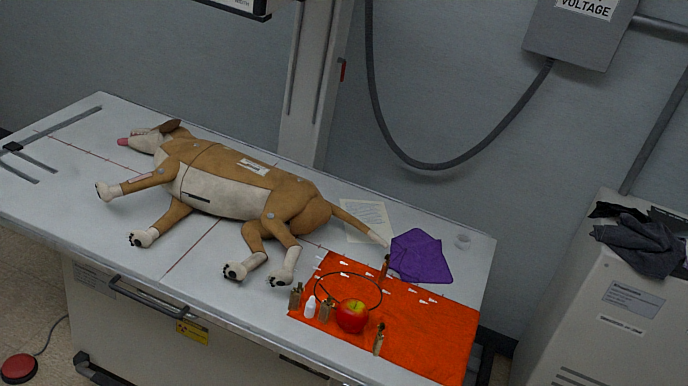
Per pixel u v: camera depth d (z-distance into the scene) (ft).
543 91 6.187
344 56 6.868
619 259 5.302
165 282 4.607
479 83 6.408
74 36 8.320
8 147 5.641
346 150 7.498
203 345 5.545
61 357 6.876
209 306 4.504
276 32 7.056
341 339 4.434
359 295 4.858
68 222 4.979
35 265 7.978
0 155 5.555
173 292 4.593
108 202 5.286
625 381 5.922
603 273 5.429
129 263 4.709
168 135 5.771
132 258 4.761
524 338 7.489
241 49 7.362
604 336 5.758
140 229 5.064
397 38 6.515
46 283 7.752
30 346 6.925
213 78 7.747
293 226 5.094
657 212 6.060
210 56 7.594
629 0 5.190
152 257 4.810
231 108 7.875
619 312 5.564
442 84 6.576
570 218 6.773
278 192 5.041
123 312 5.792
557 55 5.646
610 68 5.826
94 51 8.314
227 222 5.345
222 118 8.018
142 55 8.016
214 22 7.321
